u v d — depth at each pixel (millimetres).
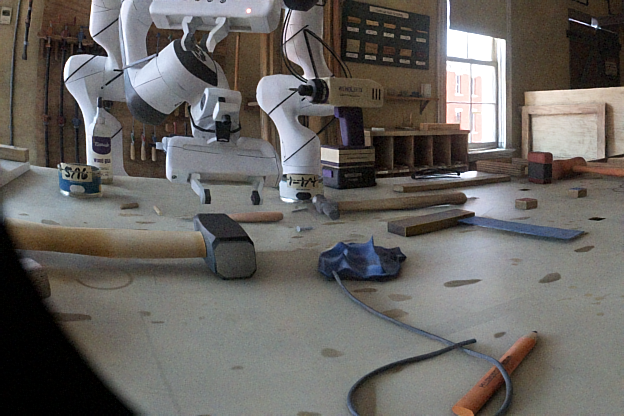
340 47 3569
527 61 5416
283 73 3010
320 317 306
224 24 535
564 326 309
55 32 1838
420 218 645
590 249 523
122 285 260
